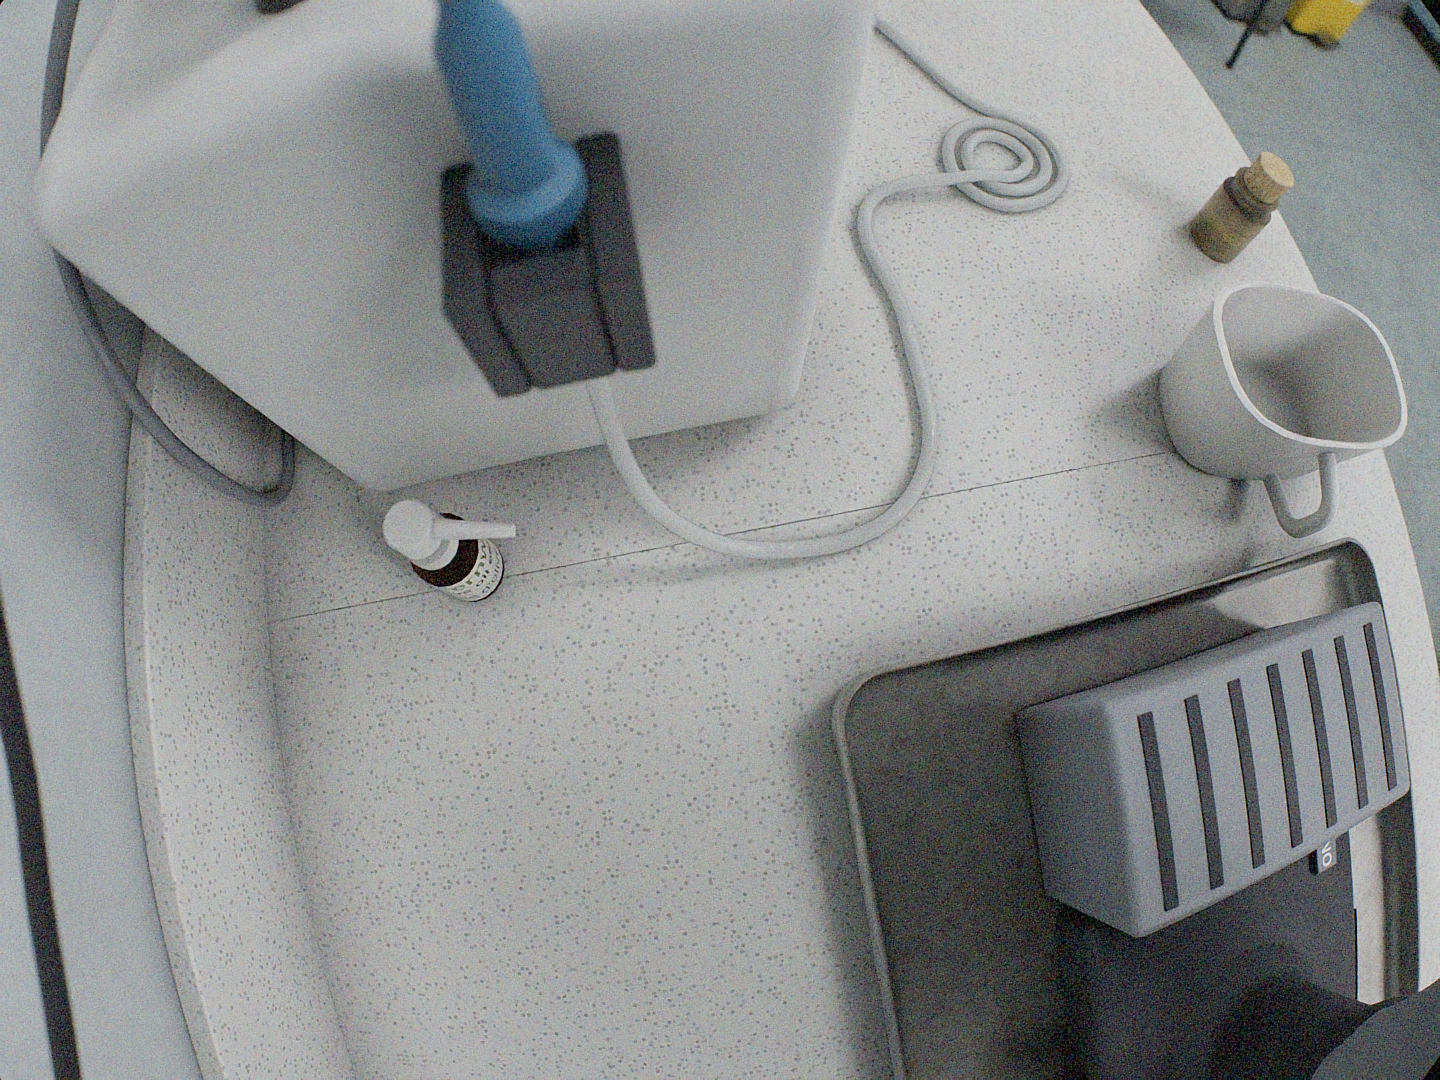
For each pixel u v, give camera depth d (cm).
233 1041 18.8
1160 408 32.2
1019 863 27.4
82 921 15.3
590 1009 26.5
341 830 28.2
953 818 27.9
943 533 30.9
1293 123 140.8
